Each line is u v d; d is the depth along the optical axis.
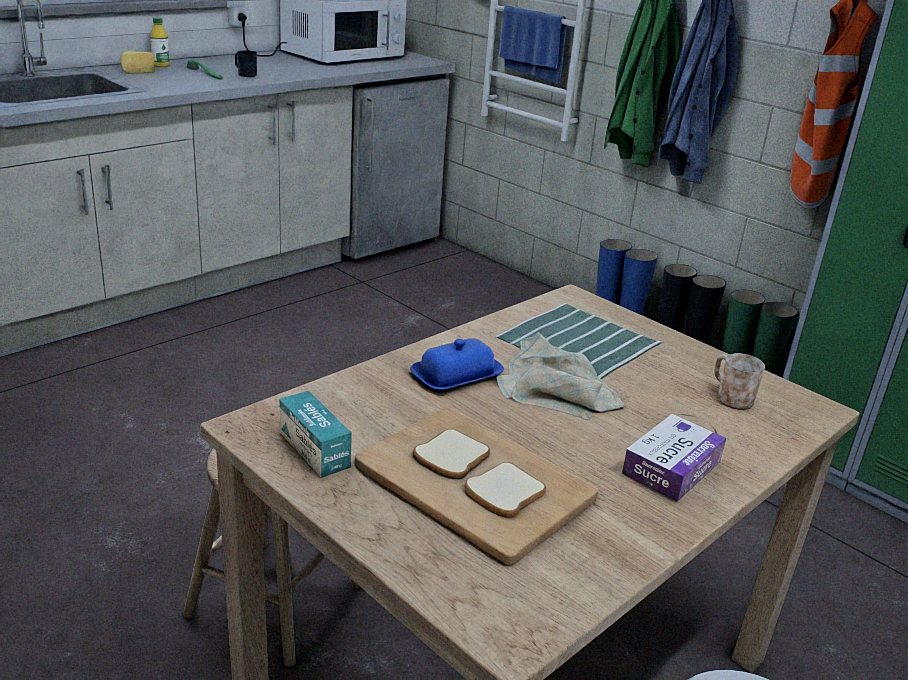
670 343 2.070
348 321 3.690
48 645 2.073
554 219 4.030
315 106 3.722
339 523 1.415
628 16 3.457
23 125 2.916
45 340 3.335
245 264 3.862
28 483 2.599
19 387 3.056
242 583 1.767
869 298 2.621
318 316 3.711
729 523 1.506
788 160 3.150
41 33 3.294
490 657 1.192
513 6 3.761
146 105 3.152
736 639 2.255
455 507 1.438
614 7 3.492
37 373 3.147
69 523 2.459
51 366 3.196
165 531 2.461
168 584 2.282
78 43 3.469
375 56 4.037
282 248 3.890
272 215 3.783
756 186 3.268
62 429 2.855
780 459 1.670
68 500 2.546
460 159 4.363
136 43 3.635
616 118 3.413
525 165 4.066
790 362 2.870
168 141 3.310
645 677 2.125
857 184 2.553
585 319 2.149
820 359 2.791
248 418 1.662
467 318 3.798
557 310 2.182
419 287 4.046
